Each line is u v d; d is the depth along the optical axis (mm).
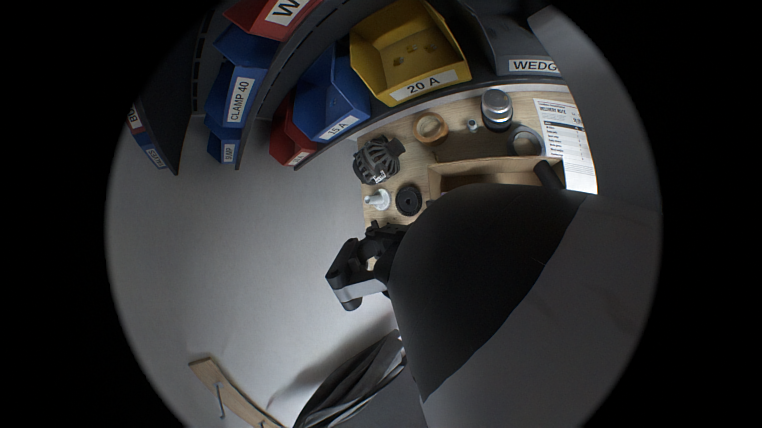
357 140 641
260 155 356
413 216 543
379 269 75
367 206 658
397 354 601
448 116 408
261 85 92
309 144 312
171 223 147
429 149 470
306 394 381
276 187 410
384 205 591
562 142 211
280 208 424
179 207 168
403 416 488
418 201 489
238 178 310
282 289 414
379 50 184
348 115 215
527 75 80
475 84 128
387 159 462
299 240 476
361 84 207
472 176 404
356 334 652
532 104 236
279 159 363
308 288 490
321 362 480
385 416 497
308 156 354
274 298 389
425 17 96
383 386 502
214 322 218
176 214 161
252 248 350
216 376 142
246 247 335
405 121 497
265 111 293
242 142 183
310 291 495
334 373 463
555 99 174
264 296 364
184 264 176
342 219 624
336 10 75
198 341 152
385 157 446
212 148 197
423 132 469
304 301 472
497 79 108
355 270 91
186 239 188
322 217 550
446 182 454
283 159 373
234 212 308
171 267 139
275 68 78
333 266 91
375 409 553
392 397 642
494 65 92
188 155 168
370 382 456
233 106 102
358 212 696
